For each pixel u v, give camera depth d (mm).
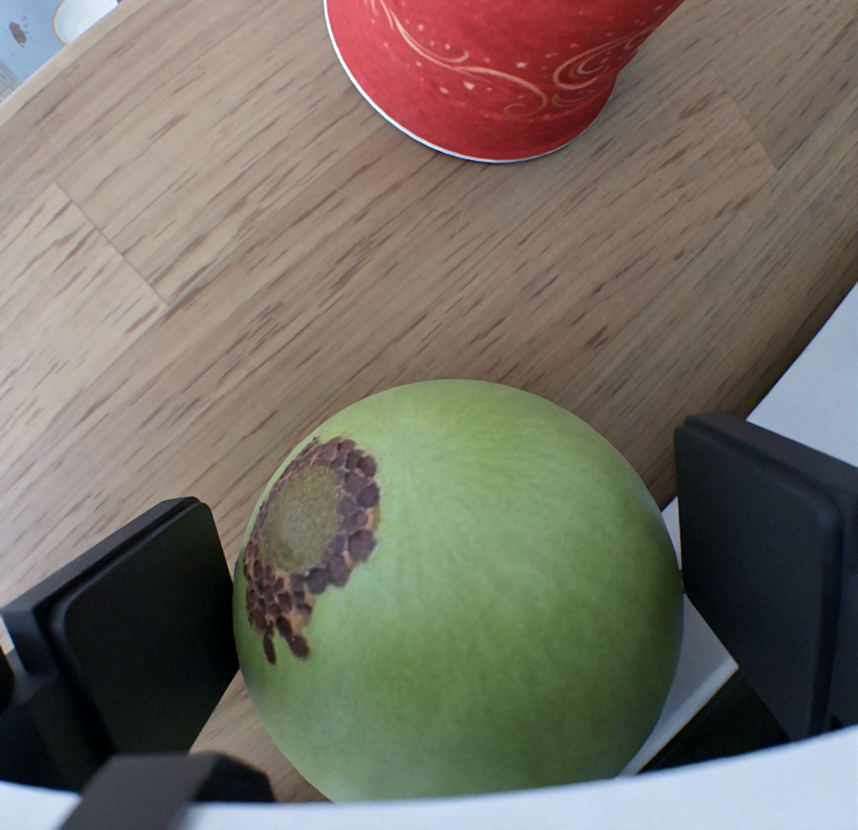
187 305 117
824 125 151
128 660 60
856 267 161
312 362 125
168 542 74
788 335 157
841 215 157
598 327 141
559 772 60
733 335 151
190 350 118
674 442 79
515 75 97
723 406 154
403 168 123
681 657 98
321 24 114
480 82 100
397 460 67
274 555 68
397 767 59
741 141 144
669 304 145
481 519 61
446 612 58
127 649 61
